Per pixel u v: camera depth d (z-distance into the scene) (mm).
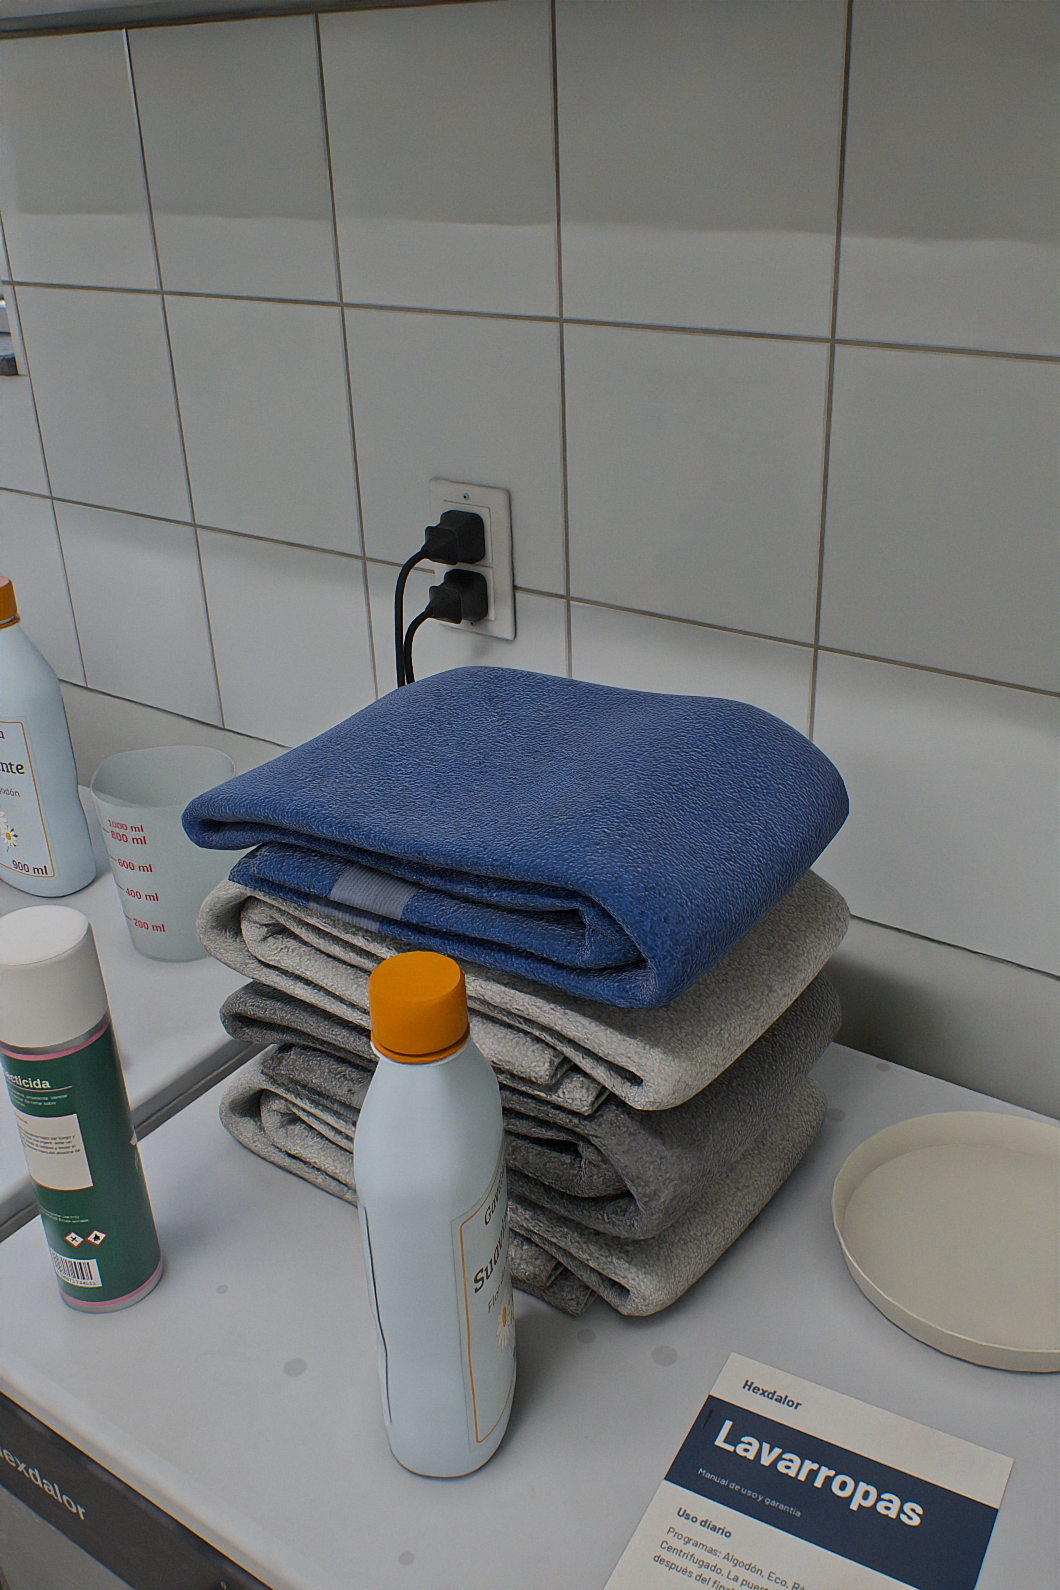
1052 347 815
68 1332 794
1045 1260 811
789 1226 846
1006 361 833
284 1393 752
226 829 816
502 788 780
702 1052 724
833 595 959
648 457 999
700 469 979
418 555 1065
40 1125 745
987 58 775
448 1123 620
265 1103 913
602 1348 771
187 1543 709
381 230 1054
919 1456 702
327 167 1061
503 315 1024
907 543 914
